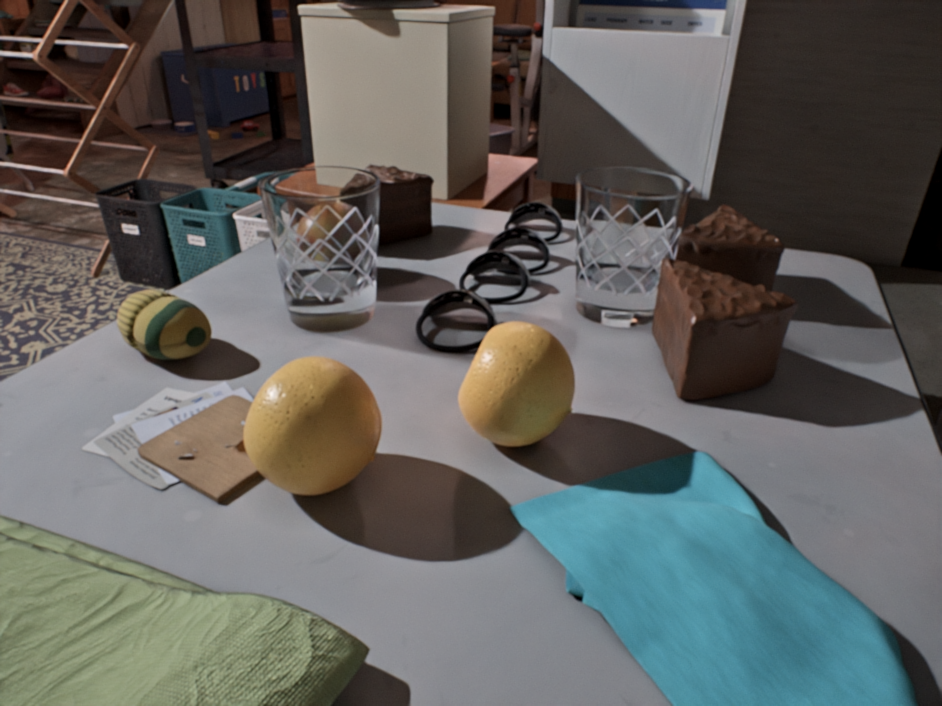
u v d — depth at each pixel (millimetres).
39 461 401
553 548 337
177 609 296
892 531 365
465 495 383
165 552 341
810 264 700
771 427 446
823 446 430
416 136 973
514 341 389
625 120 1028
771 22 1109
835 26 1083
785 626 293
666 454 419
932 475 407
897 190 1157
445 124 951
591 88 1023
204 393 464
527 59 5059
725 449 425
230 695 239
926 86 1078
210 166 3131
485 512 371
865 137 1138
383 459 409
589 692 280
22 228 2960
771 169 1208
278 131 3685
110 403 455
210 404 452
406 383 484
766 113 1171
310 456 340
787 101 1152
